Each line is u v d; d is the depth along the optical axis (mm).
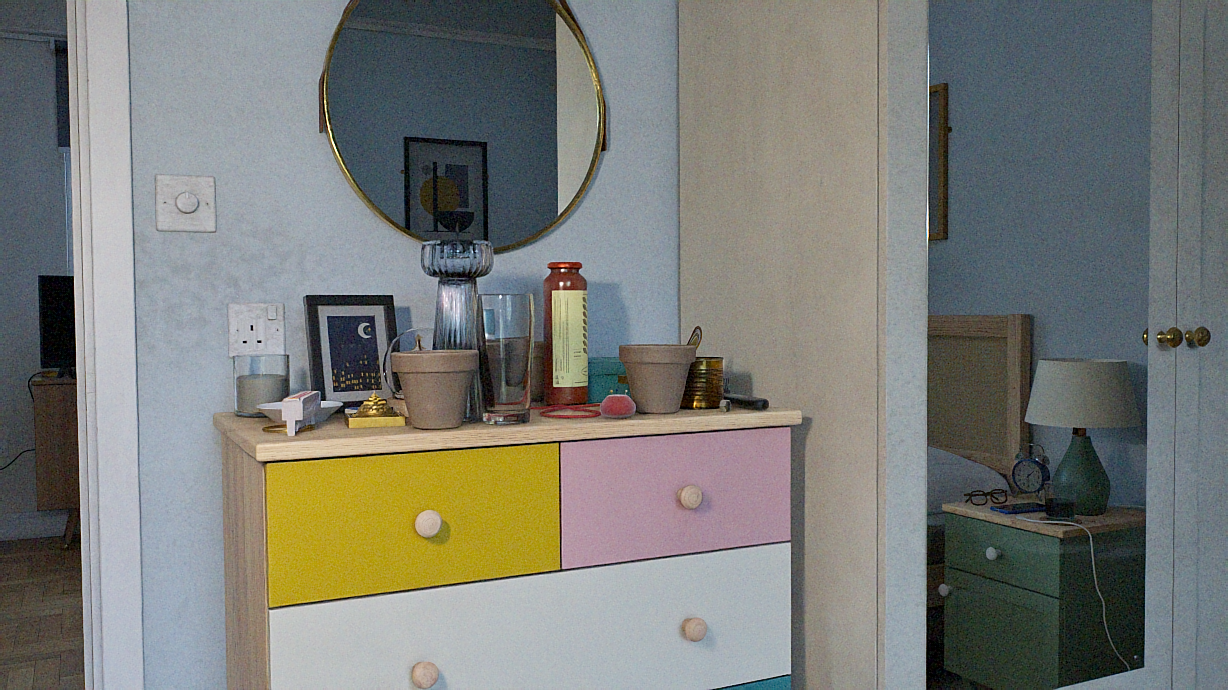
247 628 1416
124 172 1554
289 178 1677
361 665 1307
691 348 1531
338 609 1292
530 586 1407
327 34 1697
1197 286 1791
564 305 1651
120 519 1566
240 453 1436
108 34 1539
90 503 1562
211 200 1618
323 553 1282
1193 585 1810
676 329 2006
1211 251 1817
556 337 1656
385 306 1645
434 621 1348
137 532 1577
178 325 1609
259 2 1648
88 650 1607
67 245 5227
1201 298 1809
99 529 1555
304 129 1685
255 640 1352
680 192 1978
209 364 1631
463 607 1365
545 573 1422
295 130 1679
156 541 1605
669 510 1500
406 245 1765
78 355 1589
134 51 1571
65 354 4928
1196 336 1754
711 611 1537
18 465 5157
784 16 1678
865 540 1535
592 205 1918
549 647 1422
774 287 1719
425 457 1336
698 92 1913
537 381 1755
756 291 1765
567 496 1427
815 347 1628
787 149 1679
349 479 1294
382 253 1748
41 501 4812
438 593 1349
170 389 1607
